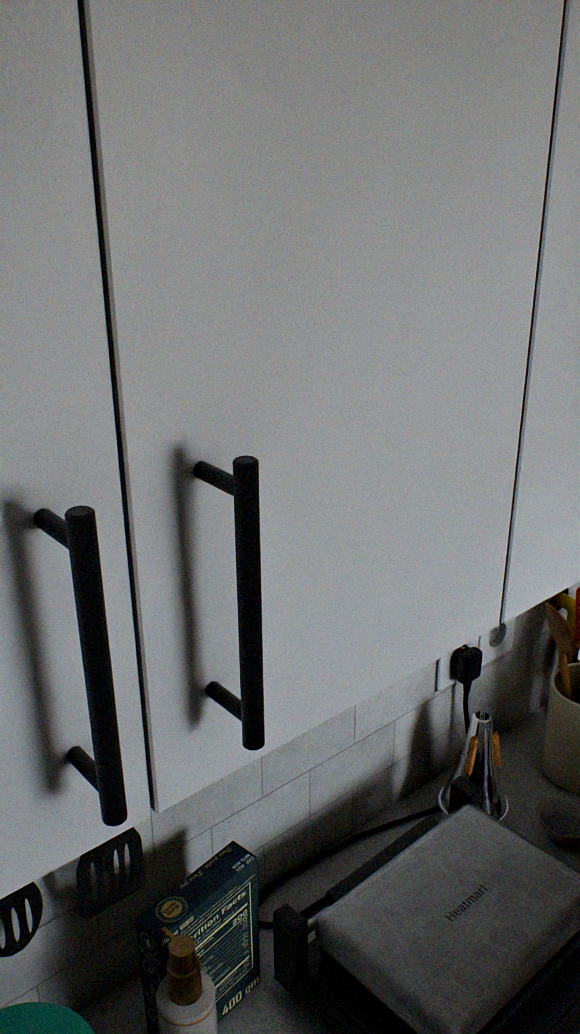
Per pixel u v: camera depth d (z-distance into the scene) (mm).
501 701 1393
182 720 493
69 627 425
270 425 465
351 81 428
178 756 500
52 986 962
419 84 455
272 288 437
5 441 374
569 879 1012
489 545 632
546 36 504
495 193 519
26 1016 790
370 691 597
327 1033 977
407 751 1265
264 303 437
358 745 1183
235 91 390
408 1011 884
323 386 480
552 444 643
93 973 997
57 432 388
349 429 504
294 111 413
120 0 345
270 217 423
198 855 1047
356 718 1161
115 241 376
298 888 1155
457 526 600
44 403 380
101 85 351
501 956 923
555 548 693
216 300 419
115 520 422
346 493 519
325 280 457
